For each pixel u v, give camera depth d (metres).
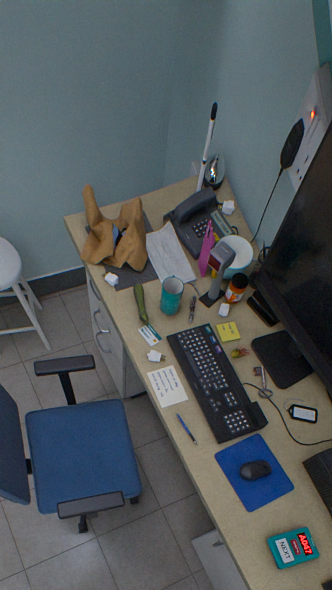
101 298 1.210
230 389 1.115
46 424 1.339
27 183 1.589
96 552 1.662
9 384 1.878
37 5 1.388
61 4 1.405
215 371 1.126
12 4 1.371
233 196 1.370
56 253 1.867
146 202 1.328
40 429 1.330
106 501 1.059
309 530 1.019
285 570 0.979
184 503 1.773
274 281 1.054
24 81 1.438
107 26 1.463
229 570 1.262
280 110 1.185
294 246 0.955
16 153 1.522
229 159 1.381
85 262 1.231
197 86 1.484
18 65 1.419
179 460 1.841
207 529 1.745
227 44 1.344
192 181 1.370
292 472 1.069
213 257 1.049
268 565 0.978
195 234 1.272
